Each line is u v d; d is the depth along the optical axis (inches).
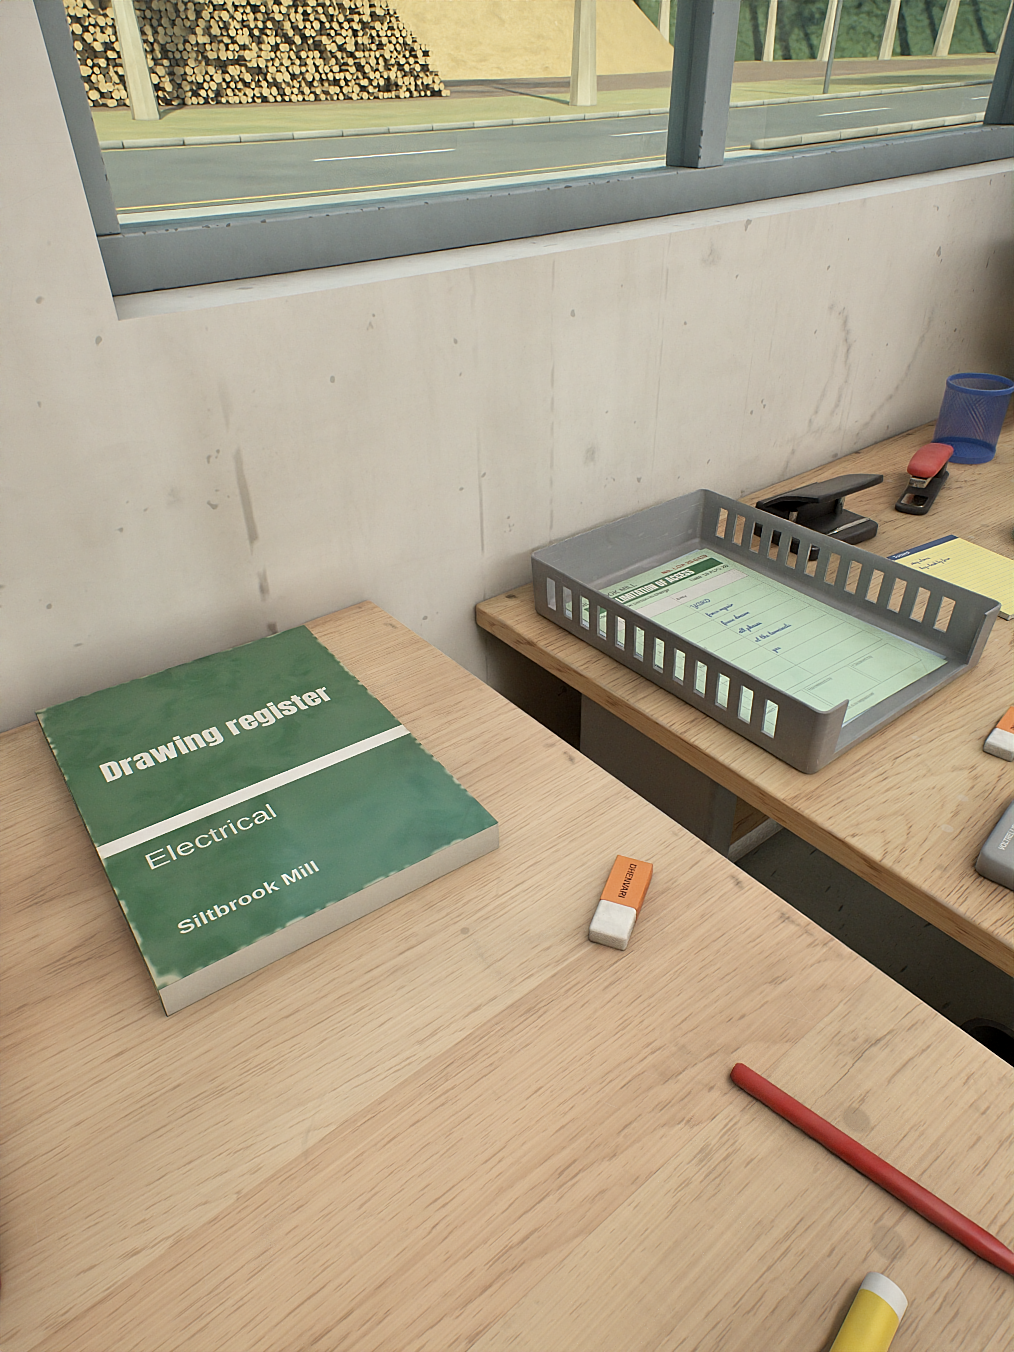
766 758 28.83
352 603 33.41
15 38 20.95
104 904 21.65
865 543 41.28
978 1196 16.03
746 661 33.04
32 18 20.99
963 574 38.14
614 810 24.05
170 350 25.70
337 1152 16.71
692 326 38.44
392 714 26.25
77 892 21.98
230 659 28.76
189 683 27.69
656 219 38.17
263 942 19.71
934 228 46.39
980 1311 14.64
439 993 19.44
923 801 27.12
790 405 45.21
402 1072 17.97
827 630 34.73
